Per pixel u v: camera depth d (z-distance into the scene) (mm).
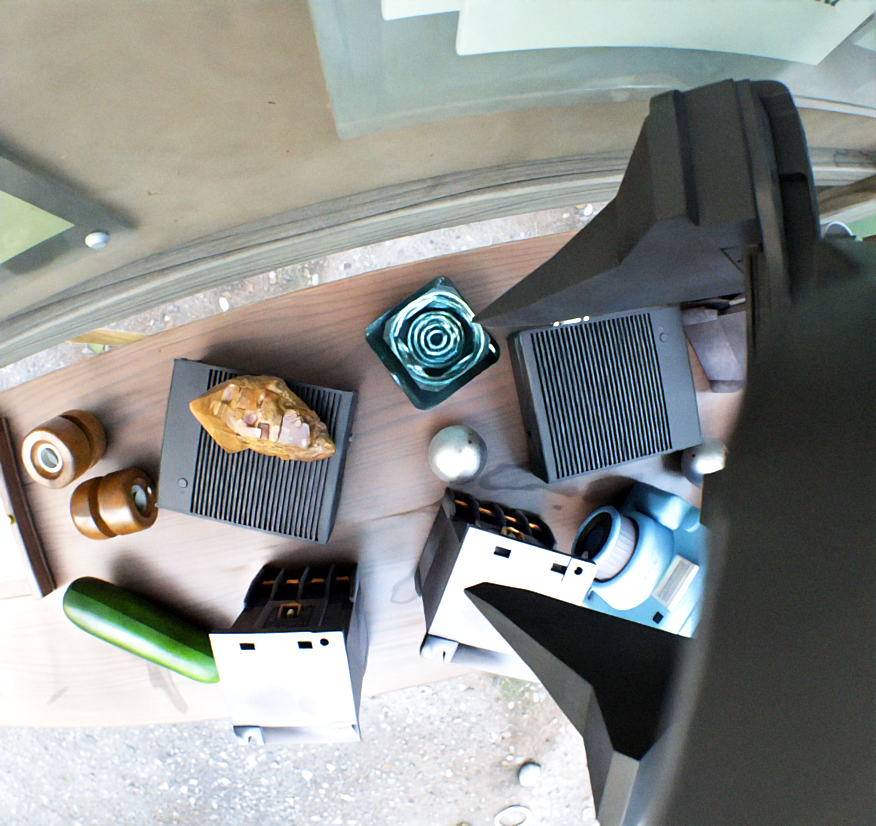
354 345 351
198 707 367
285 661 250
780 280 69
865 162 264
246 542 358
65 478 287
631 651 115
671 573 290
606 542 304
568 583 255
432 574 301
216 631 250
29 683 355
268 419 272
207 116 138
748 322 84
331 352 350
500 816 1411
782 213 72
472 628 255
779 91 66
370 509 362
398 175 234
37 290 221
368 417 356
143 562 354
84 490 304
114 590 324
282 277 1239
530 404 328
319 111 157
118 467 346
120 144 134
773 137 74
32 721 358
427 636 253
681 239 81
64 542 348
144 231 208
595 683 101
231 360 346
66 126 112
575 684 105
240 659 249
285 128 162
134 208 182
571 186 255
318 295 346
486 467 365
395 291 350
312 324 348
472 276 352
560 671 110
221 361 345
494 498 367
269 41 111
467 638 256
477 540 251
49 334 253
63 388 338
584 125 211
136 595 346
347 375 353
